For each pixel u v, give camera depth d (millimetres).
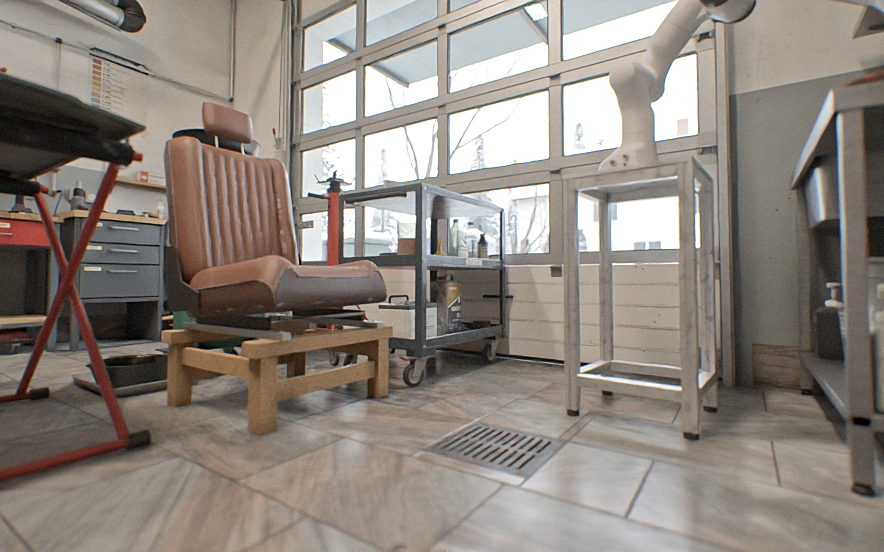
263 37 4130
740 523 838
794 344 1876
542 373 2179
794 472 1062
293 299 1388
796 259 1880
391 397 1728
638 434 1320
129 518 851
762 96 1963
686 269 1296
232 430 1347
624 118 1553
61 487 978
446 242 2836
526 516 861
